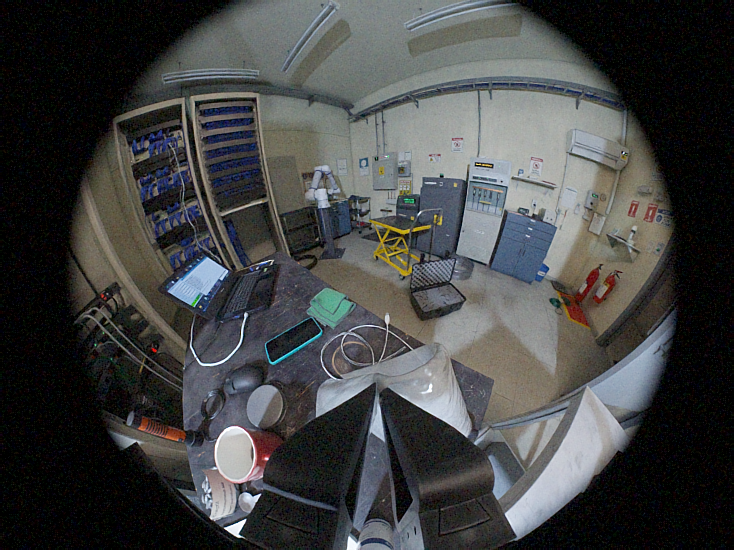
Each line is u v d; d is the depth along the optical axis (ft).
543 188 3.598
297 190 7.833
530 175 3.779
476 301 4.446
